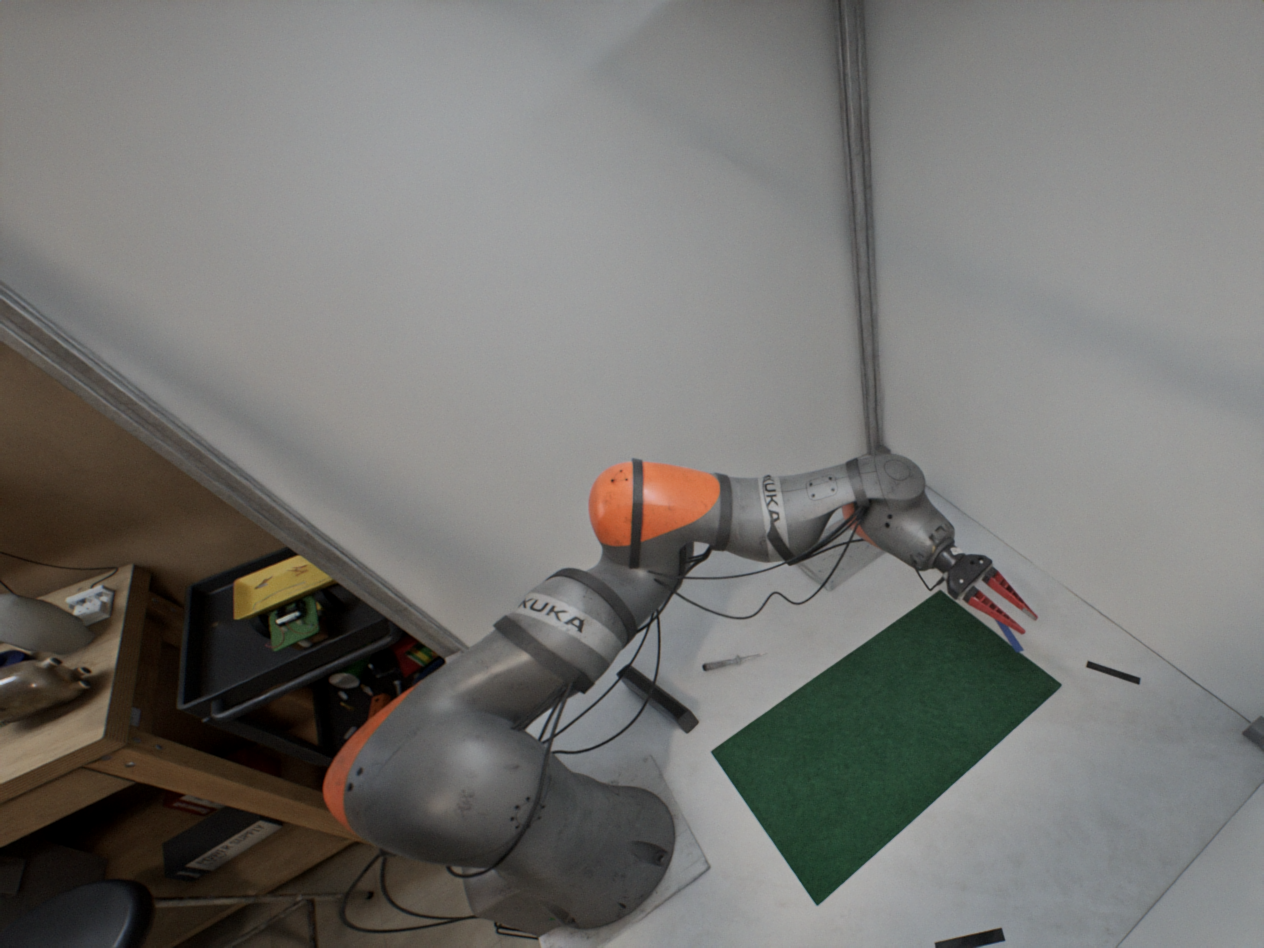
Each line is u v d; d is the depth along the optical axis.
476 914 0.701
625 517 0.677
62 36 0.513
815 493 0.756
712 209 0.936
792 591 1.246
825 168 1.006
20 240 0.565
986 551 1.300
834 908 0.831
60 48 0.516
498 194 0.762
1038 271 0.854
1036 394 0.990
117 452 1.225
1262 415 0.703
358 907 1.662
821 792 0.942
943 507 1.408
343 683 1.574
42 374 1.099
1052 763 0.960
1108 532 1.027
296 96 0.612
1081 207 0.748
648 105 0.799
